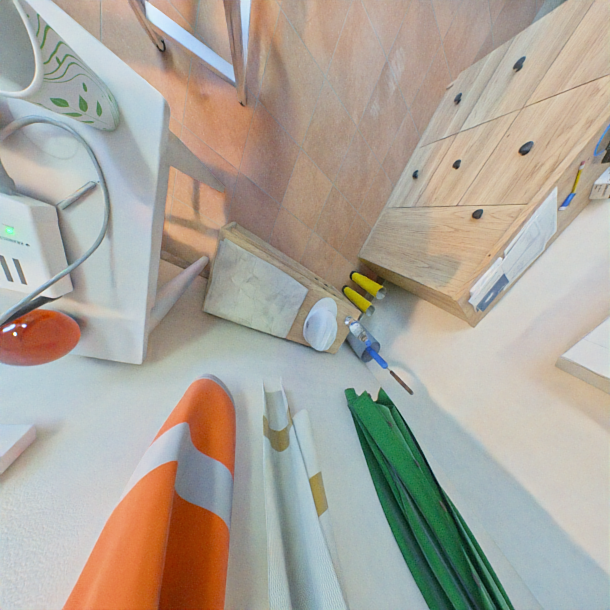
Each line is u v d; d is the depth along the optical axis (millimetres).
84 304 283
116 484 245
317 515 263
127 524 145
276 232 1019
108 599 114
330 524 268
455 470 738
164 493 165
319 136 855
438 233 748
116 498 236
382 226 1088
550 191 483
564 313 591
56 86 133
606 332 429
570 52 508
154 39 548
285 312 736
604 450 472
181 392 400
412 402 969
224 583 185
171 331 521
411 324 1095
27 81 147
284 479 367
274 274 663
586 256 579
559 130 491
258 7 604
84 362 335
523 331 667
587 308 553
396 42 769
